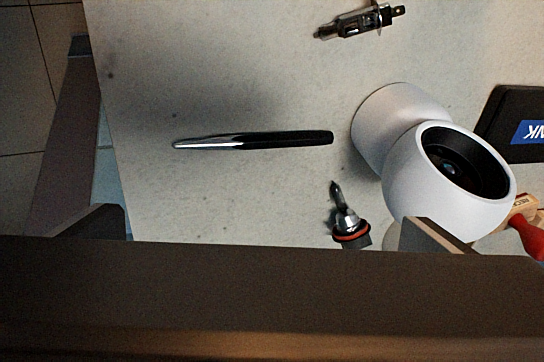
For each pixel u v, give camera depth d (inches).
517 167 14.81
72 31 39.82
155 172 10.90
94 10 8.17
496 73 11.87
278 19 9.28
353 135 11.53
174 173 11.08
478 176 9.79
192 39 9.05
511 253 18.53
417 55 10.81
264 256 2.52
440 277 2.39
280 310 2.01
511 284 2.35
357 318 1.98
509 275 2.45
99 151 24.60
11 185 48.09
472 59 11.34
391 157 9.51
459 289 2.28
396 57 10.68
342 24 9.33
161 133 10.25
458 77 11.60
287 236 13.82
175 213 11.94
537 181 15.68
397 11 9.90
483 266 2.54
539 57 11.92
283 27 9.42
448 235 4.45
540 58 11.96
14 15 37.57
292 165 11.98
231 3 8.80
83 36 39.84
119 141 10.09
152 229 12.08
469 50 11.13
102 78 9.05
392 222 14.83
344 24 9.39
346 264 2.48
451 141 10.10
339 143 11.94
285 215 13.18
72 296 2.02
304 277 2.31
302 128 11.27
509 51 11.50
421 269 2.47
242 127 10.75
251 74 9.92
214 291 2.14
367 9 9.21
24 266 2.26
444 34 10.63
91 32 8.41
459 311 2.07
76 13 38.93
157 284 2.17
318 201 13.18
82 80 32.70
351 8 9.56
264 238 13.59
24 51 39.71
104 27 8.42
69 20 39.13
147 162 10.65
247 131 10.87
